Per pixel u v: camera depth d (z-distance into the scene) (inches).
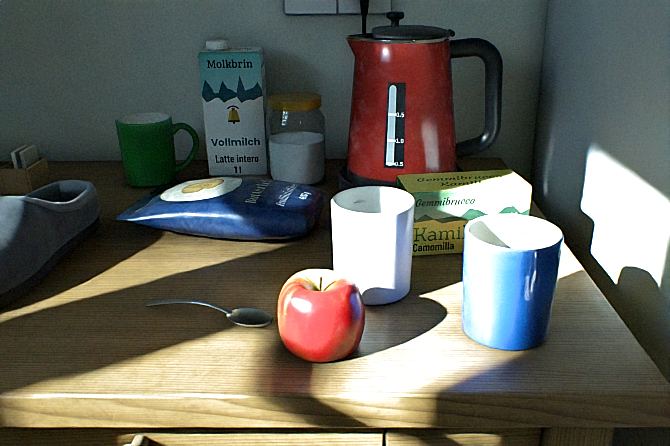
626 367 20.67
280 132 42.23
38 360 21.43
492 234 22.92
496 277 20.56
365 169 34.59
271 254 28.92
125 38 40.10
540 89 40.59
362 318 21.00
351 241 23.56
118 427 20.29
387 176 34.03
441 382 20.06
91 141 42.64
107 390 19.88
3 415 20.01
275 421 19.95
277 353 21.64
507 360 21.11
